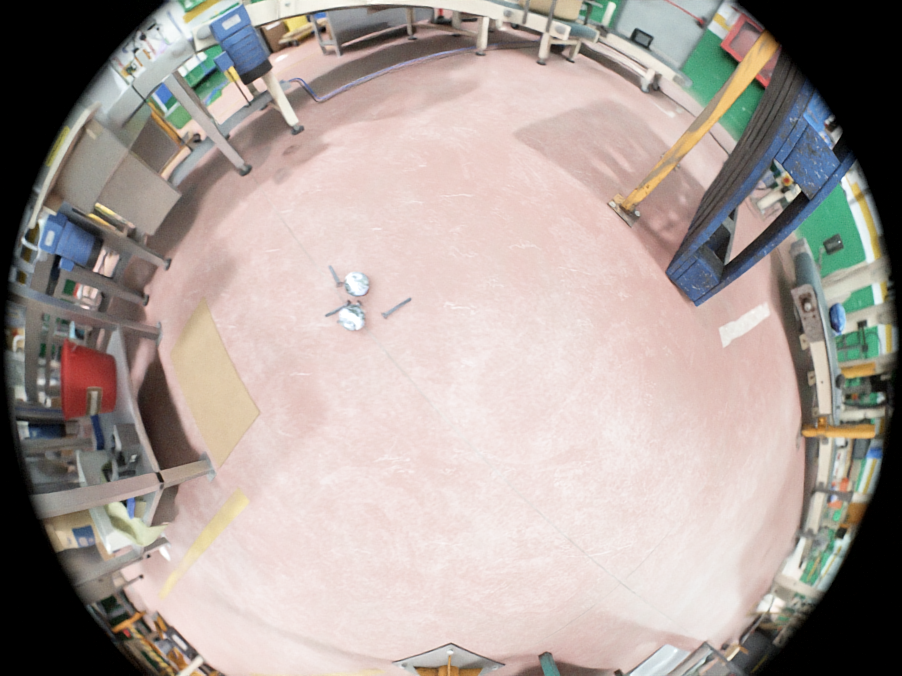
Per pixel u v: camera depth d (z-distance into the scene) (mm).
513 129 680
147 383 554
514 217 623
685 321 588
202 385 555
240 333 581
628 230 626
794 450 486
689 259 489
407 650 439
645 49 523
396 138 671
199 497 504
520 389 564
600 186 648
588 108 726
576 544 506
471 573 498
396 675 404
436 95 715
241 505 510
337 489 530
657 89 817
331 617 458
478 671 393
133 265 640
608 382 565
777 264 654
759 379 559
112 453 223
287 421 551
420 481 536
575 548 504
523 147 666
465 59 784
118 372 337
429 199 631
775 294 620
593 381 566
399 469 539
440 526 519
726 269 423
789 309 613
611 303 593
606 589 472
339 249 611
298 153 674
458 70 758
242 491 518
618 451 541
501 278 599
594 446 544
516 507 526
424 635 456
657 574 467
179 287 607
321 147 674
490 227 618
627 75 860
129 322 420
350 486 532
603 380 566
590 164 663
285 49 1004
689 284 541
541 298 593
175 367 562
